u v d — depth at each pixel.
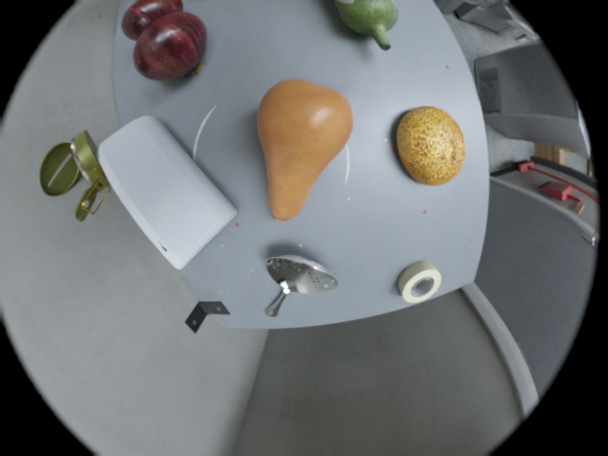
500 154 0.718
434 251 0.176
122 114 0.159
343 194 0.168
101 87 0.120
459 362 0.180
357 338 0.357
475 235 0.158
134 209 0.110
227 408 0.206
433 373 0.196
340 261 0.197
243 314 0.261
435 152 0.108
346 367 0.297
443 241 0.169
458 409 0.096
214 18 0.105
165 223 0.121
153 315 0.179
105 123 0.143
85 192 0.084
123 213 0.176
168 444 0.068
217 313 0.269
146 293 0.182
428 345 0.257
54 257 0.070
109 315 0.118
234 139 0.161
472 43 0.421
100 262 0.129
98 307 0.108
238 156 0.167
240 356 0.313
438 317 0.302
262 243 0.202
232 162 0.171
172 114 0.156
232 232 0.202
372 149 0.148
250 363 0.332
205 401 0.178
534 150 0.543
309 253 0.198
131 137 0.113
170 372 0.158
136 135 0.116
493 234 0.403
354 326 0.392
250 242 0.204
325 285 0.194
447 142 0.102
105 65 0.111
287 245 0.198
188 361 0.197
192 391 0.170
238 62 0.129
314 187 0.170
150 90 0.144
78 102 0.088
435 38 0.084
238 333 0.339
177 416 0.119
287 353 0.376
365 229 0.178
